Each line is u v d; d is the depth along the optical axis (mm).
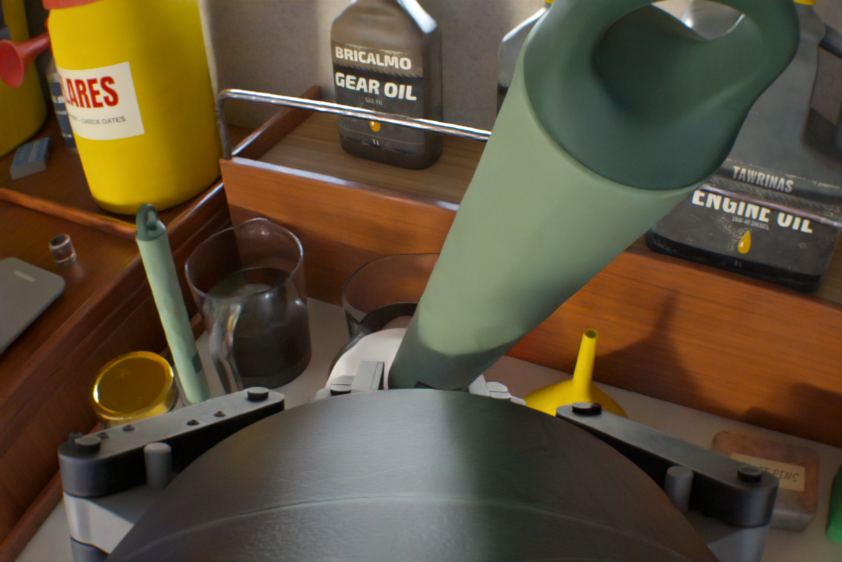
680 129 55
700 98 55
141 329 723
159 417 135
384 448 54
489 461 53
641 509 53
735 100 53
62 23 643
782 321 573
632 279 616
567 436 66
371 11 666
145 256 443
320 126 851
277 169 718
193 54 739
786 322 571
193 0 717
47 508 584
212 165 832
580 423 148
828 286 609
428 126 608
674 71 57
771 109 502
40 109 993
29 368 579
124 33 655
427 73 689
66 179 884
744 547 111
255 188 743
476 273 90
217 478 56
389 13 659
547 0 599
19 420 574
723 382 643
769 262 587
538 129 57
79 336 634
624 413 642
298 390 716
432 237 684
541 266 77
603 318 658
